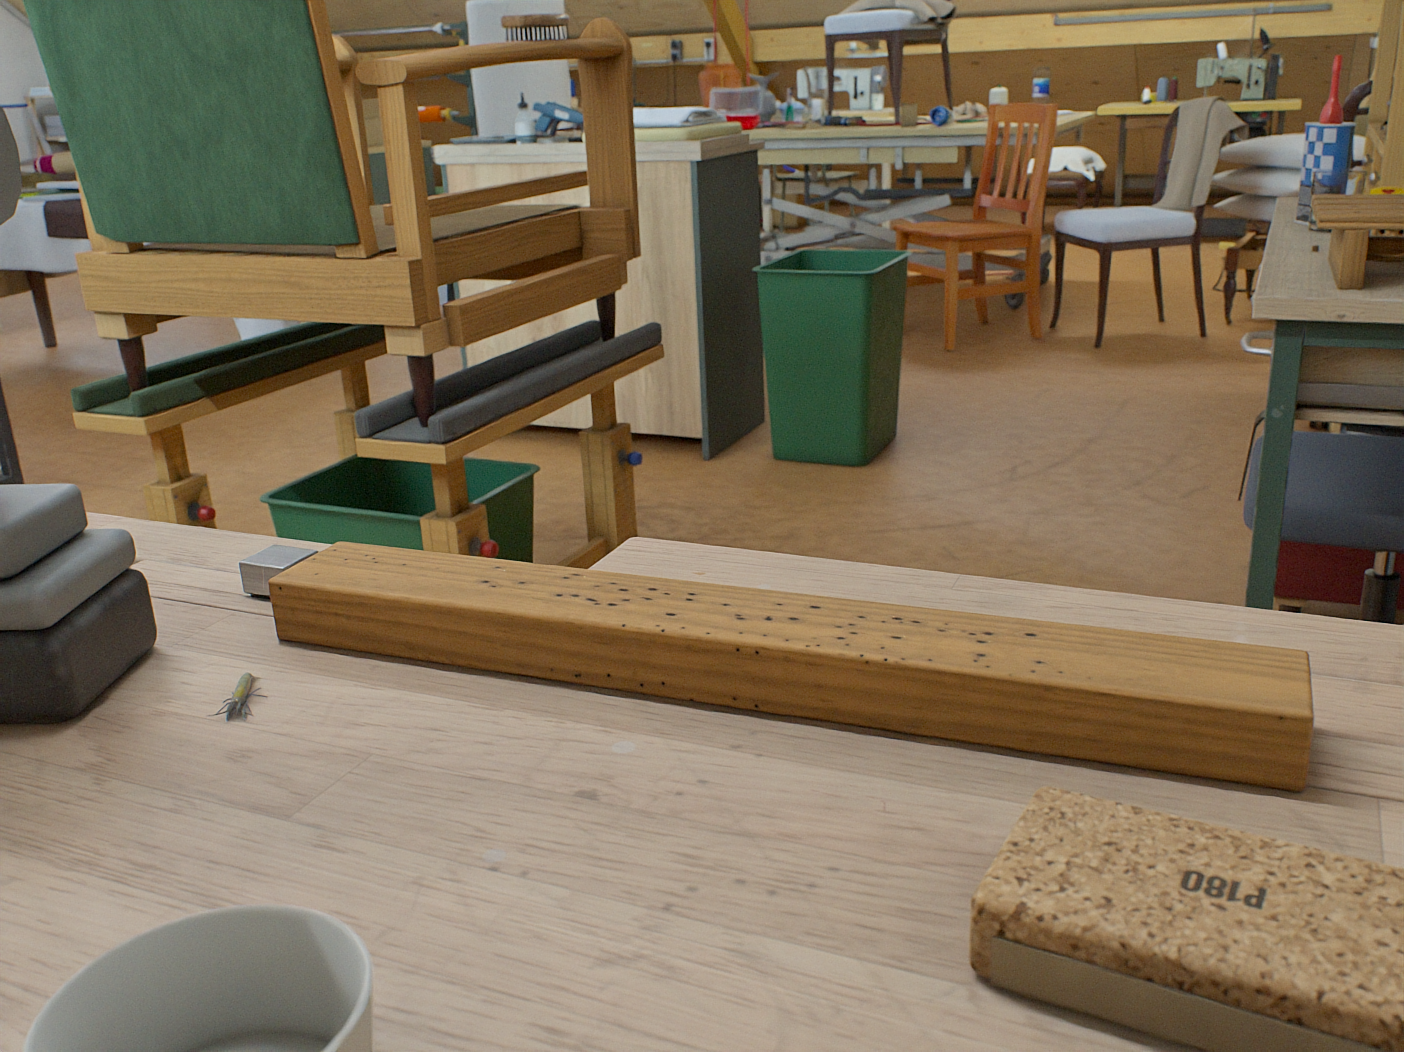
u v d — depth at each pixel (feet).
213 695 1.648
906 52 26.758
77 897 1.247
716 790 1.381
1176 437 12.584
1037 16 25.519
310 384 16.440
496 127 24.080
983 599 1.840
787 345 11.937
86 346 19.567
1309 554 7.972
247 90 6.158
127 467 13.178
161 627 1.864
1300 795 1.323
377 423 6.675
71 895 1.250
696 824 1.320
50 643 1.547
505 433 6.955
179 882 1.263
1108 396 14.170
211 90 6.241
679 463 12.478
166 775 1.461
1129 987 1.000
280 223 6.455
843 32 19.495
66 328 21.145
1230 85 26.545
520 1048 1.028
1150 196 31.105
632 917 1.180
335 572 1.786
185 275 6.906
